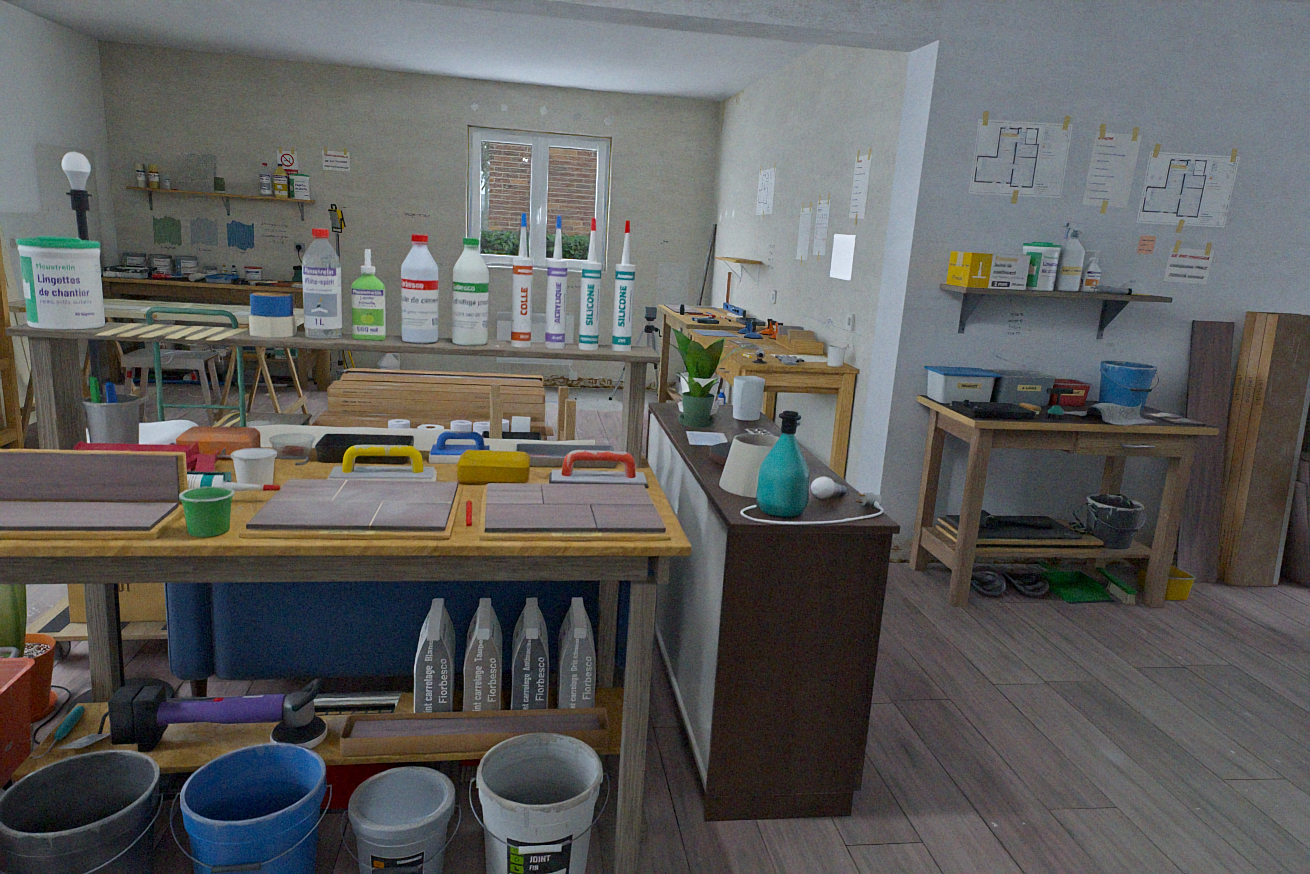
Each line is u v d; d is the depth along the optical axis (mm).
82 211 2300
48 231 6160
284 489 1886
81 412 2181
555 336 2227
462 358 7787
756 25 3554
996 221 3844
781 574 2139
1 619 2471
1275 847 2349
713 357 3220
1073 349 4041
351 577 1724
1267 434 4046
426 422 4921
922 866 2170
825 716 2251
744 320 6011
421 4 4750
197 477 1836
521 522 1775
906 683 3040
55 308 1998
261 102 7086
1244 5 3783
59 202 6297
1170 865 2246
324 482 1950
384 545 1679
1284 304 4143
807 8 3521
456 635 2583
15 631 2500
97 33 6539
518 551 1721
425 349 2128
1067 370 4061
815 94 5123
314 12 5168
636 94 7486
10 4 5708
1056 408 3572
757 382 3172
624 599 2643
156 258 7052
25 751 2234
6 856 1794
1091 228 3916
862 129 4401
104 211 6956
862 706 2260
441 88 7253
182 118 7034
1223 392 4130
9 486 1718
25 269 1985
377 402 5166
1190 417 4111
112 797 2017
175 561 1666
